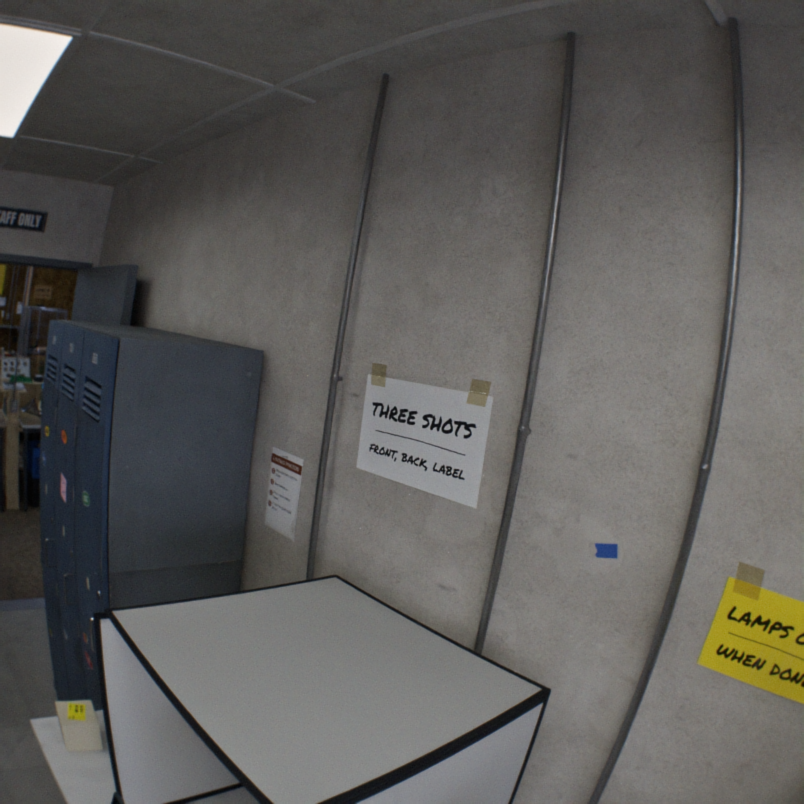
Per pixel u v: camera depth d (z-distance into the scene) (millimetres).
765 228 788
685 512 886
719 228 845
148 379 1457
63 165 2495
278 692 854
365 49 1230
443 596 1236
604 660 968
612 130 976
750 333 815
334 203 1529
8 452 4431
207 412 1601
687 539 854
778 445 780
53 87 1441
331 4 1021
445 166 1261
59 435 1789
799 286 753
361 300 1438
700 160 860
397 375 1347
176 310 2200
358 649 1043
